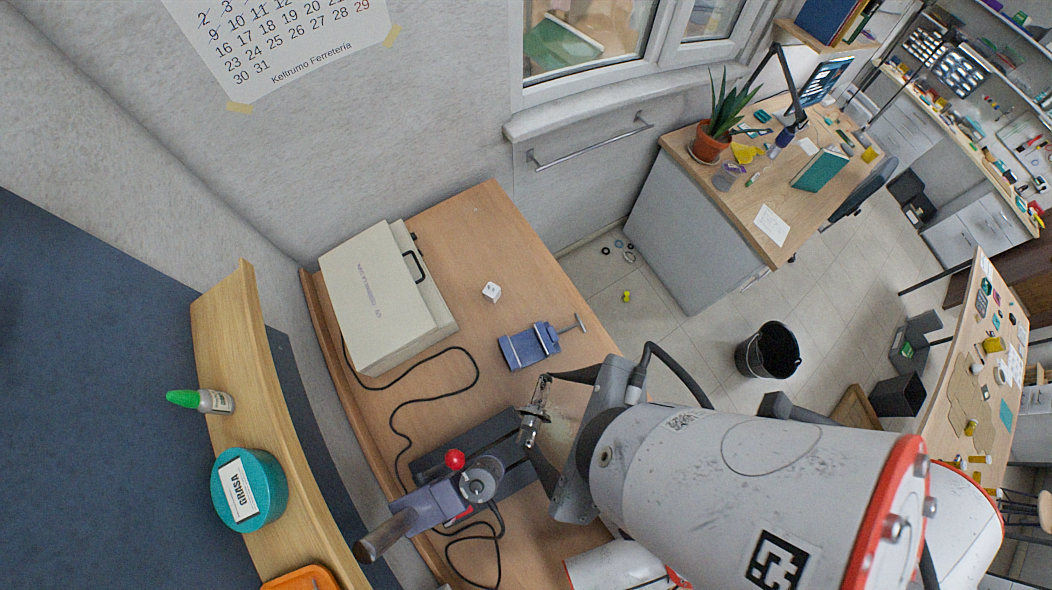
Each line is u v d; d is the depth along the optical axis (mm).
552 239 1564
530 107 809
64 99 152
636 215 1659
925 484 57
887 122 1892
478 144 797
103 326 152
